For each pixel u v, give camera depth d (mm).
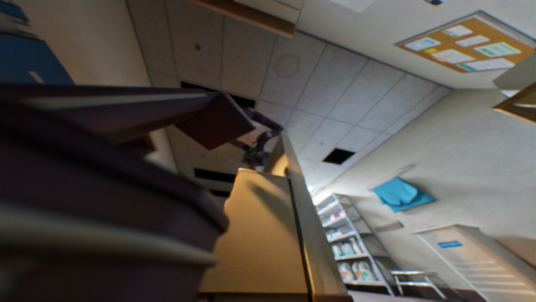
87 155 93
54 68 915
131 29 1363
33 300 61
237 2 373
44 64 871
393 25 927
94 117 231
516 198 1120
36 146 84
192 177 3507
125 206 104
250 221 619
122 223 98
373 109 1966
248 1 352
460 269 1070
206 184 3763
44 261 68
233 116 715
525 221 1057
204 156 2863
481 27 741
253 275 446
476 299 1138
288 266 495
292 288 441
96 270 79
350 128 2226
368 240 2126
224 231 238
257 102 1932
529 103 437
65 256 73
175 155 2866
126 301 85
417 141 1936
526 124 1184
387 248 1863
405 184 1813
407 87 1730
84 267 76
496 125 1332
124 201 105
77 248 71
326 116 2069
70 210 82
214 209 187
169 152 2693
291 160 1316
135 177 110
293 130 2289
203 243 179
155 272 106
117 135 331
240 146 1182
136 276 91
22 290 61
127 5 1260
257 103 1944
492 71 1129
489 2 618
